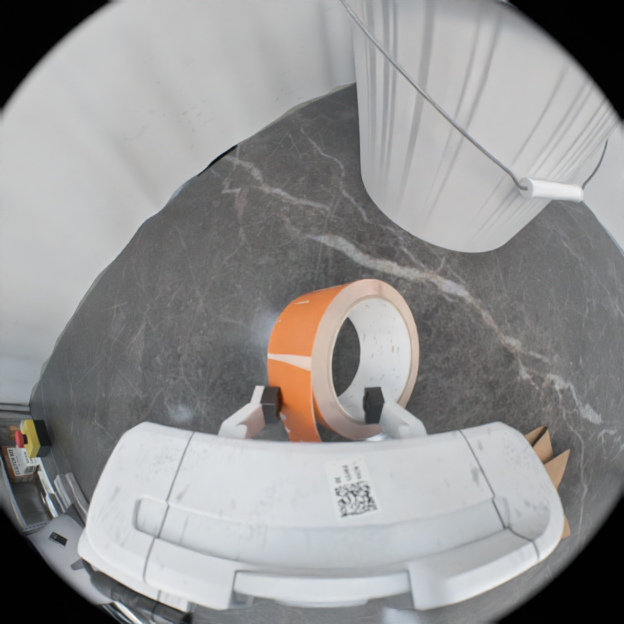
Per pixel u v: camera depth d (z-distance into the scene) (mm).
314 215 308
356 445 91
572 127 63
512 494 54
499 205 167
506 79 66
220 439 94
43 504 738
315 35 264
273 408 127
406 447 87
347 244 289
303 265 290
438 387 228
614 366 170
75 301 339
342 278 278
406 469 77
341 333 261
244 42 221
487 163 133
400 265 272
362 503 66
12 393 265
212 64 226
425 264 268
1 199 121
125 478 66
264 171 348
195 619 148
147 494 63
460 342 237
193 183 370
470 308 245
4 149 86
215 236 324
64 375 311
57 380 312
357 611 147
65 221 234
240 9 163
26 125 97
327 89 396
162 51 165
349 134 350
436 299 254
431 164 170
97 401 284
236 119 339
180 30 150
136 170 282
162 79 203
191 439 91
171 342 289
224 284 300
